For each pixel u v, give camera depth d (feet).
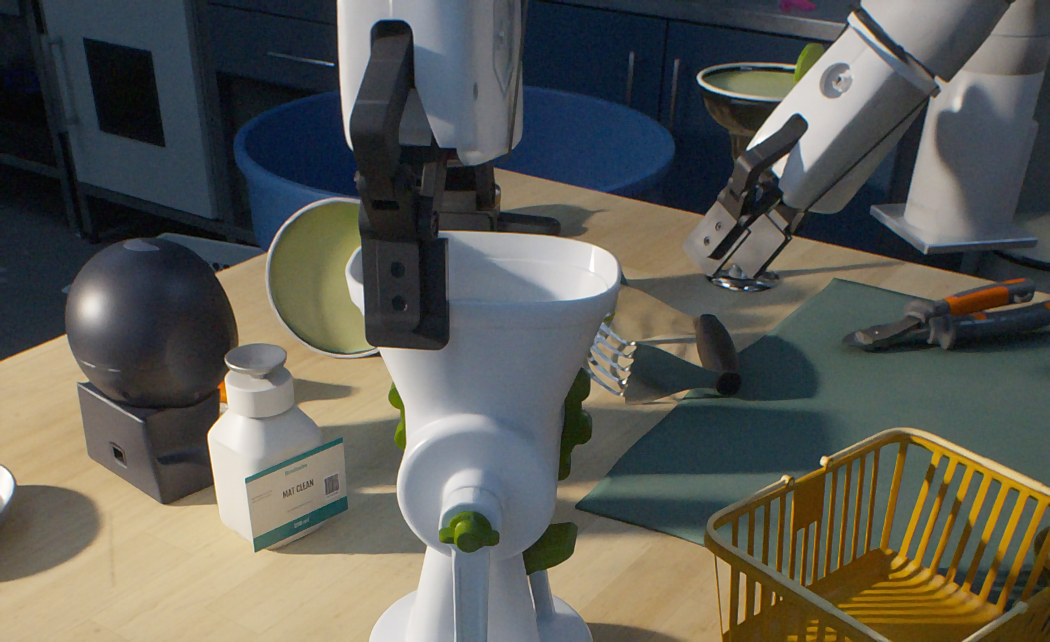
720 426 2.723
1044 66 3.426
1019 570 2.059
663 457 2.603
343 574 2.254
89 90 10.347
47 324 10.014
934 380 2.934
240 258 9.250
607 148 6.105
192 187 10.201
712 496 2.483
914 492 2.508
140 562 2.278
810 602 1.761
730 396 2.842
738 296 3.359
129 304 2.230
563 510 2.445
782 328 3.157
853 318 3.226
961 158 3.543
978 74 3.405
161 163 10.277
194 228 11.912
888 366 2.994
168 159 10.201
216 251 9.296
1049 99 8.021
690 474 2.553
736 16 6.844
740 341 3.117
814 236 7.225
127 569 2.259
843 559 2.198
